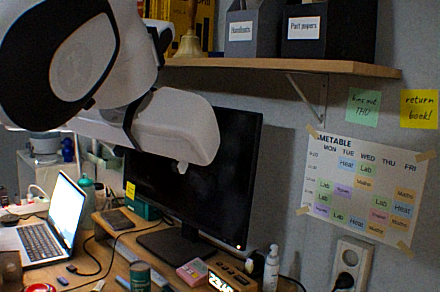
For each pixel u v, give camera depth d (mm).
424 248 622
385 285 686
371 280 710
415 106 618
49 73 204
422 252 625
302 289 852
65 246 1116
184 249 985
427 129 607
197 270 858
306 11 548
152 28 334
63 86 218
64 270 1021
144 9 977
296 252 859
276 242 905
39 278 961
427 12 582
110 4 261
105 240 1238
